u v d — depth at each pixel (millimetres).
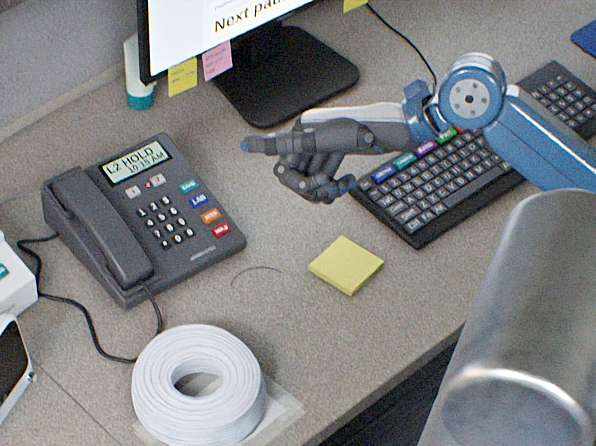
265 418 1969
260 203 2203
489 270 1148
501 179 2235
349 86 2350
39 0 2134
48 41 2199
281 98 2320
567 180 1850
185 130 2288
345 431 2873
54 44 2212
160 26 2105
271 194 2215
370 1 2491
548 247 1117
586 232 1125
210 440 1913
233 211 2191
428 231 2166
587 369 1065
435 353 2077
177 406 1905
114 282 2047
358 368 2027
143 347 2032
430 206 2188
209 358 1958
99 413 1963
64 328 2046
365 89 2361
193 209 2132
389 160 2240
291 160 1916
